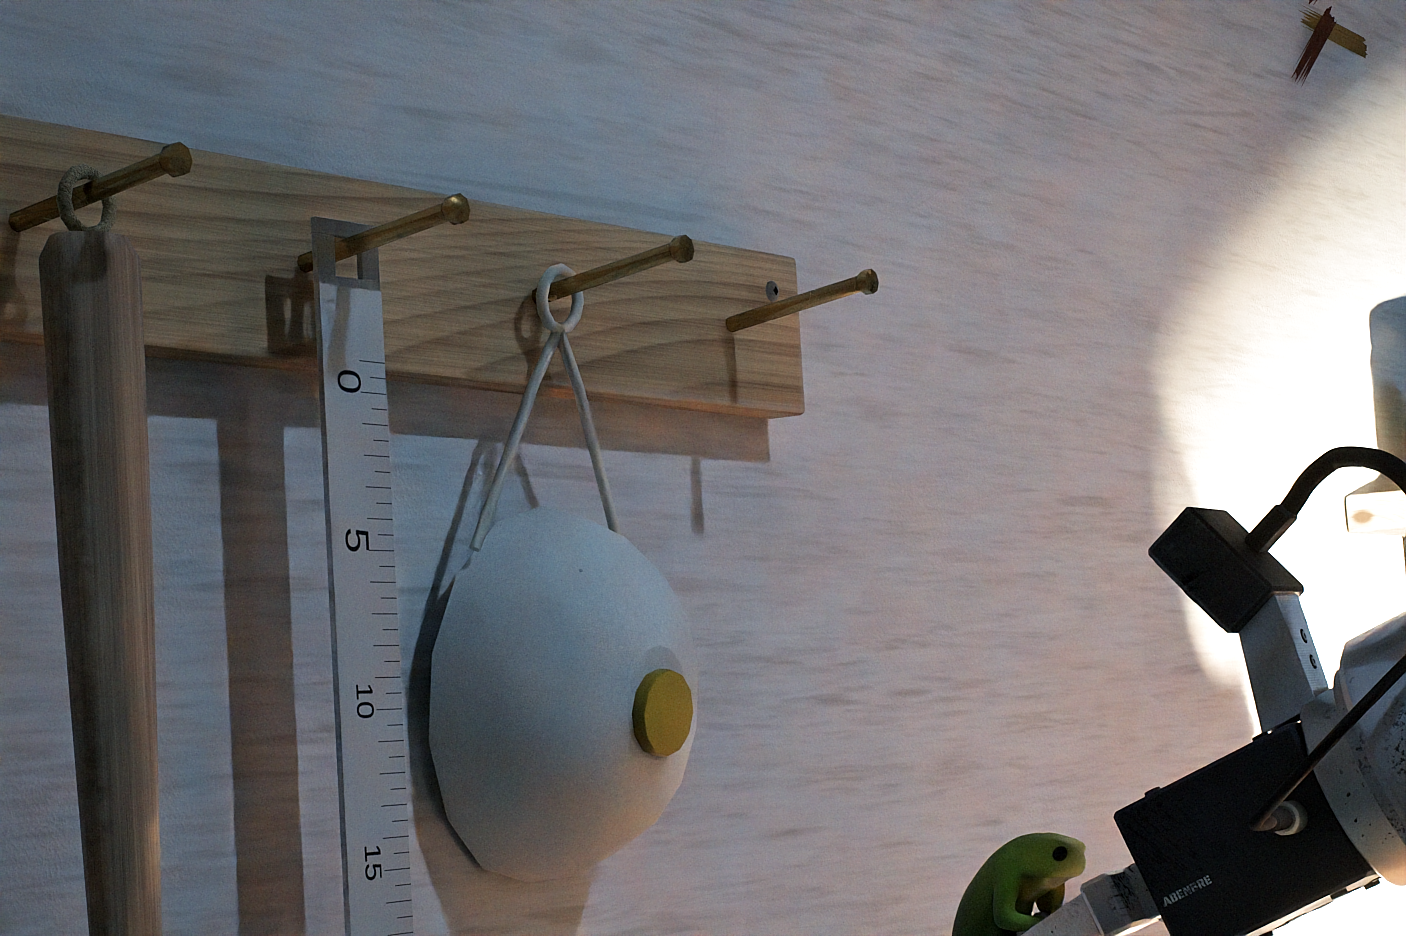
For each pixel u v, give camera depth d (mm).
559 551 984
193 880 887
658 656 988
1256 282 1563
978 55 1337
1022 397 1340
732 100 1168
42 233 838
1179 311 1483
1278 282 1587
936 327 1283
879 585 1224
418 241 973
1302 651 1060
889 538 1234
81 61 882
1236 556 1056
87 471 797
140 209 870
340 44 979
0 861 827
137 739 799
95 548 796
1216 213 1530
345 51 981
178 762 887
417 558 986
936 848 1241
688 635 1018
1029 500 1336
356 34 986
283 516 935
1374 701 975
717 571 1129
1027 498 1335
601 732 970
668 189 1126
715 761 1115
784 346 1148
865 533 1219
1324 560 1601
